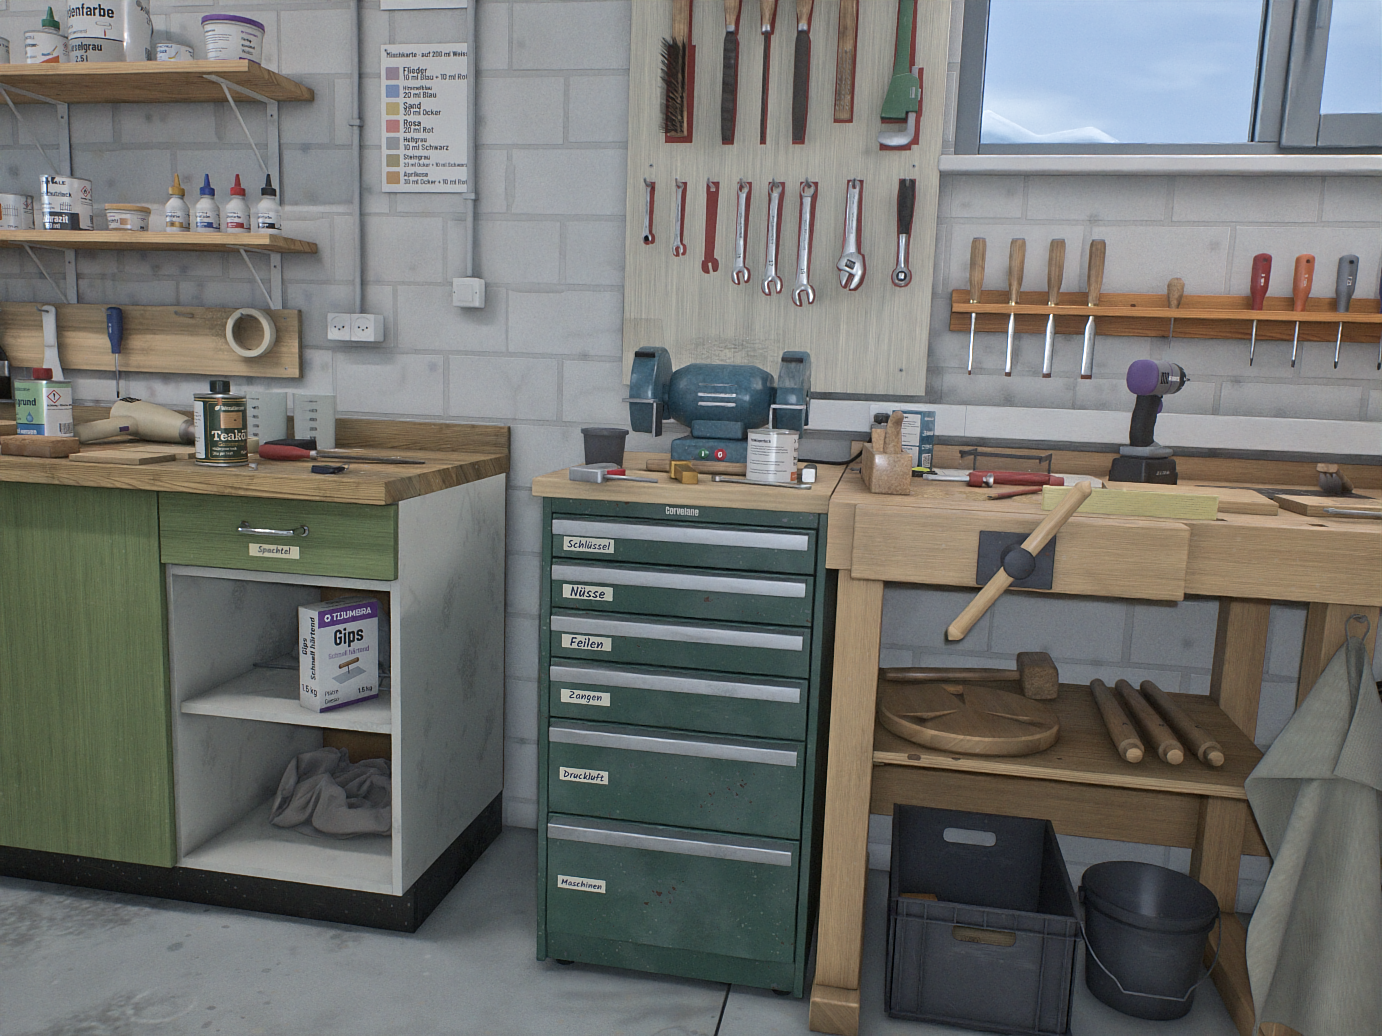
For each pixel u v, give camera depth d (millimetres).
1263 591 1496
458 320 2370
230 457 1948
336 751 2383
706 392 2026
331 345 2435
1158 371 1902
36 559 2001
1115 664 2211
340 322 2375
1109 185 2084
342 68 2338
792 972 1854
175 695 2008
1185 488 1769
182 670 2021
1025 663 2062
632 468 1960
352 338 2373
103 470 1906
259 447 2067
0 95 2409
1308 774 1560
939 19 2067
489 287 2347
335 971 1910
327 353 2439
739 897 1835
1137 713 1900
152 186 2462
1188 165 2016
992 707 1886
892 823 2153
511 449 2389
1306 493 1901
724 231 2200
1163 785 1667
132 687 2001
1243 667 2034
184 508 1927
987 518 1490
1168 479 1961
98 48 2221
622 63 2224
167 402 2533
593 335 2318
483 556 2270
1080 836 2188
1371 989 1559
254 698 2059
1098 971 1893
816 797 1869
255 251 2365
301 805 2209
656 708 1815
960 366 2184
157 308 2480
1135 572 1463
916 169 2113
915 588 2265
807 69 2125
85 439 2255
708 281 2221
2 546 2011
